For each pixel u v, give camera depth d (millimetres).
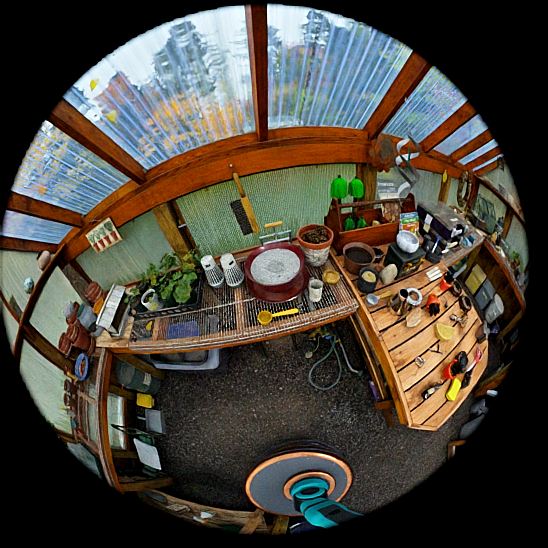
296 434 829
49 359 309
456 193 899
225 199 861
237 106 454
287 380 1171
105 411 425
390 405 423
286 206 945
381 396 539
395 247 674
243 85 353
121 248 902
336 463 383
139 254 970
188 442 801
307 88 386
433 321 487
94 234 695
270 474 399
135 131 381
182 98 336
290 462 449
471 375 177
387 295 645
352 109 481
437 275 631
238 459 702
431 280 626
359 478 353
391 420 402
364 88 322
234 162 676
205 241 1014
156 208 740
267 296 795
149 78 174
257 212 945
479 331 275
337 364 1175
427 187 886
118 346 695
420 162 677
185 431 885
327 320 701
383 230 812
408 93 201
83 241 699
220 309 1380
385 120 436
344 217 935
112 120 247
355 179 728
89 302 861
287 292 790
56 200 347
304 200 932
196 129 533
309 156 695
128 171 495
